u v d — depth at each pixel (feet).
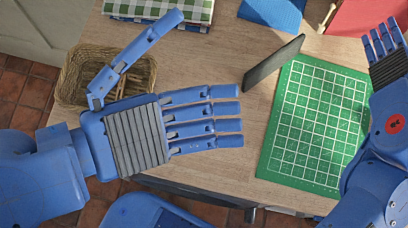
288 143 2.435
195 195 4.369
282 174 2.376
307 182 2.357
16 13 4.205
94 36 2.700
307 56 2.619
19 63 5.934
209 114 1.301
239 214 5.183
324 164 2.389
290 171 2.380
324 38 2.672
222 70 2.602
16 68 5.907
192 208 5.222
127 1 2.577
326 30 2.612
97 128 1.163
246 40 2.670
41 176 0.986
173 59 2.632
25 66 5.914
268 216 5.166
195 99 1.269
